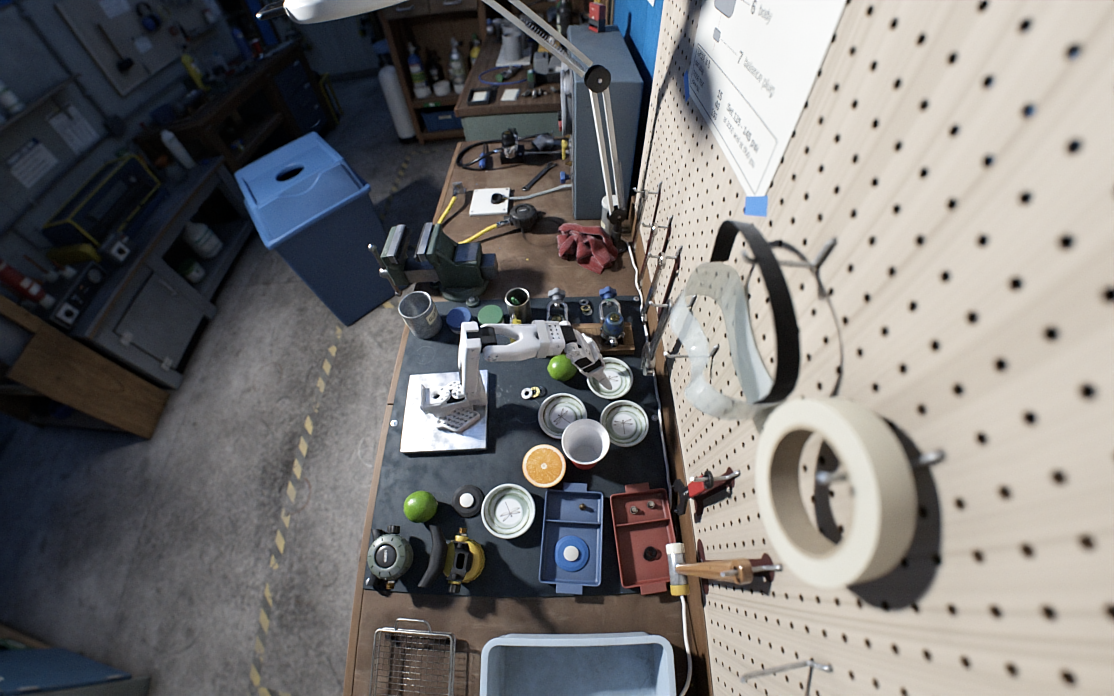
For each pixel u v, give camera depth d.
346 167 1.433
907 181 0.168
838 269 0.233
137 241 1.568
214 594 1.232
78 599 1.134
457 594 0.577
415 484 0.679
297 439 1.627
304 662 1.131
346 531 1.413
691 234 0.537
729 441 0.424
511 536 0.609
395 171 2.798
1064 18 0.078
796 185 0.273
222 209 2.634
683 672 0.509
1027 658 0.095
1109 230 0.080
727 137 0.386
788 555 0.210
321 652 1.156
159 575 1.246
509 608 0.569
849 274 0.223
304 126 2.865
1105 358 0.084
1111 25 0.065
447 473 0.692
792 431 0.223
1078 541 0.087
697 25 0.431
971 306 0.138
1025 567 0.105
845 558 0.164
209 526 1.384
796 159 0.269
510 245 1.023
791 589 0.279
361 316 1.996
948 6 0.122
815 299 0.261
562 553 0.608
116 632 1.089
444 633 0.532
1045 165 0.098
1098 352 0.086
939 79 0.137
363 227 1.659
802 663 0.235
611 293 0.867
